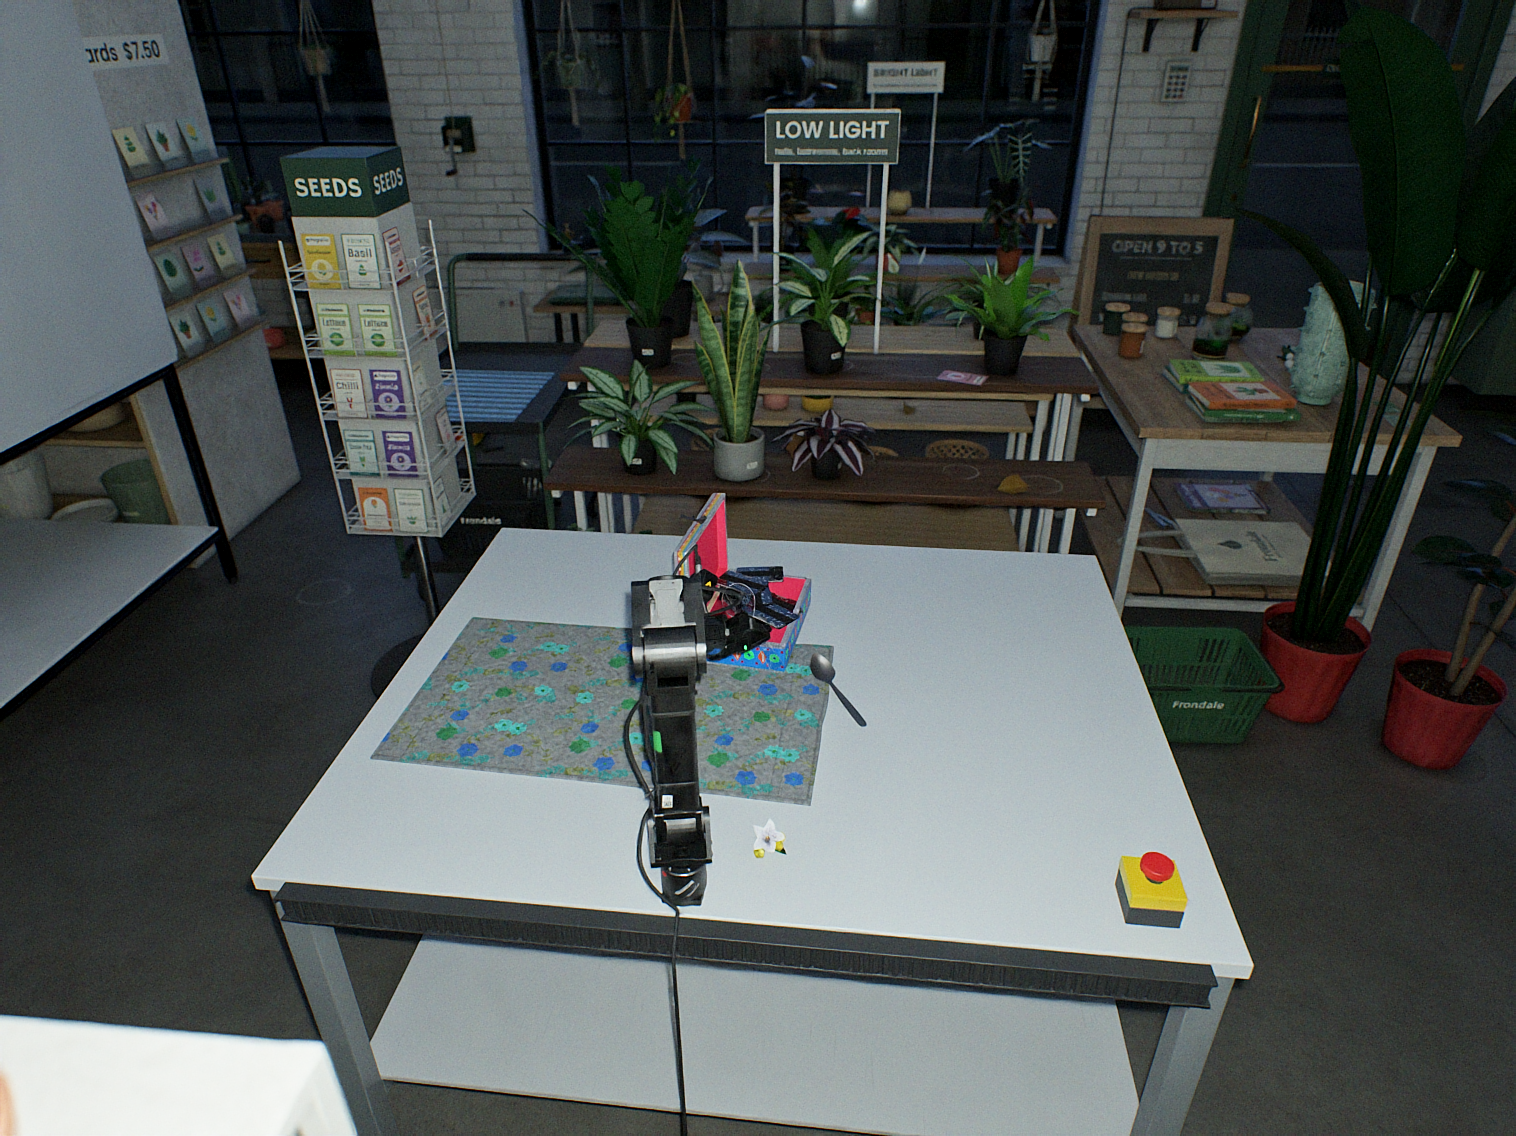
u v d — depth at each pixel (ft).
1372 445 8.338
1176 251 14.316
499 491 11.477
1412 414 9.144
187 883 7.633
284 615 10.987
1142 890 4.085
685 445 15.081
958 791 4.862
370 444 8.449
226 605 11.185
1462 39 14.560
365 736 5.280
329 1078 1.620
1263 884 7.505
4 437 8.280
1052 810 4.741
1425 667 8.730
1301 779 8.505
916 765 5.030
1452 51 14.666
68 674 10.056
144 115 10.741
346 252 7.640
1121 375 10.178
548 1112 6.023
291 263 16.041
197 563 11.933
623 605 6.400
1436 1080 6.136
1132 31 14.923
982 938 4.099
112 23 10.228
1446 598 11.022
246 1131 1.474
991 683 5.626
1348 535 8.715
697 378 9.102
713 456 9.297
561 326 16.761
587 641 6.018
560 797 4.856
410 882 4.396
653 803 4.246
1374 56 6.456
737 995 5.835
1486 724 9.116
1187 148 15.642
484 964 6.044
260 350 13.040
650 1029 5.648
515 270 17.690
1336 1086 6.110
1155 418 9.129
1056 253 17.257
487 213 17.243
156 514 11.944
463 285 17.926
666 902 4.173
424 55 16.089
